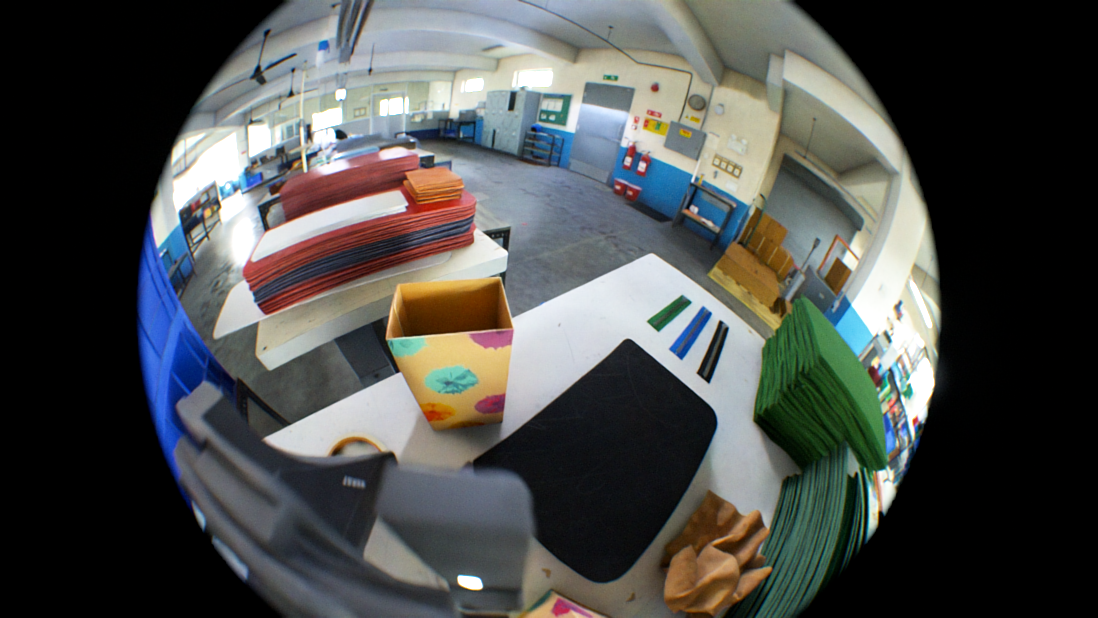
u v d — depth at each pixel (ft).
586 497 0.588
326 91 11.963
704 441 0.745
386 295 1.210
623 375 0.942
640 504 0.573
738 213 9.297
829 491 0.277
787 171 9.864
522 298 5.179
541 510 0.547
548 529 0.506
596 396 0.857
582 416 0.791
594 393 0.865
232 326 0.720
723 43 3.540
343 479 0.207
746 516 0.519
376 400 0.797
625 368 0.970
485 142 19.711
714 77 5.742
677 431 0.776
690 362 1.212
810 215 9.655
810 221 9.839
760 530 0.406
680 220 12.062
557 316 1.310
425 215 1.318
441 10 4.778
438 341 0.461
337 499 0.180
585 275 6.212
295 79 5.417
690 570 0.340
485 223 3.742
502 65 15.492
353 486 0.223
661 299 1.603
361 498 0.232
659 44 6.434
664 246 8.852
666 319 1.446
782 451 0.785
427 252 1.481
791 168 9.040
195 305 2.285
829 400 0.535
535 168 15.191
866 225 5.198
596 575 0.398
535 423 0.751
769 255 10.187
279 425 2.101
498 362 0.564
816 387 0.630
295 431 0.577
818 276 5.457
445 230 1.488
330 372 3.084
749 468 0.742
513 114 15.799
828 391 0.546
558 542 0.478
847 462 0.270
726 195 9.413
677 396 0.895
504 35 7.709
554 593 0.378
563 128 14.984
